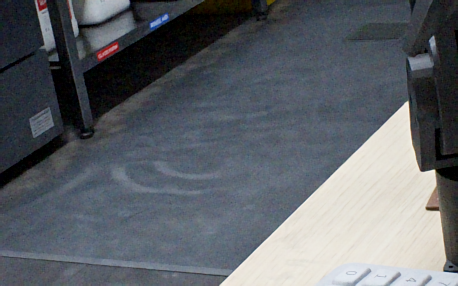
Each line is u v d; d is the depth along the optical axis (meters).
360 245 0.694
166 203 2.791
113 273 2.506
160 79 3.669
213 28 4.096
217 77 3.595
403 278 0.613
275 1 4.287
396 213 0.725
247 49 3.807
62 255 2.623
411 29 0.348
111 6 3.596
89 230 2.723
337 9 4.059
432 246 0.678
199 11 4.283
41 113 3.152
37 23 3.127
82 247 2.645
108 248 2.618
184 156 3.046
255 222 2.616
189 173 2.937
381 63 3.462
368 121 3.059
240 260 2.460
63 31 3.183
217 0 4.233
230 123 3.212
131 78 3.728
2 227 2.821
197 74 3.654
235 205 2.716
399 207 0.732
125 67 3.846
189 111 3.355
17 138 3.076
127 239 2.645
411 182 0.762
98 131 3.328
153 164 3.031
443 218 0.629
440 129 0.581
